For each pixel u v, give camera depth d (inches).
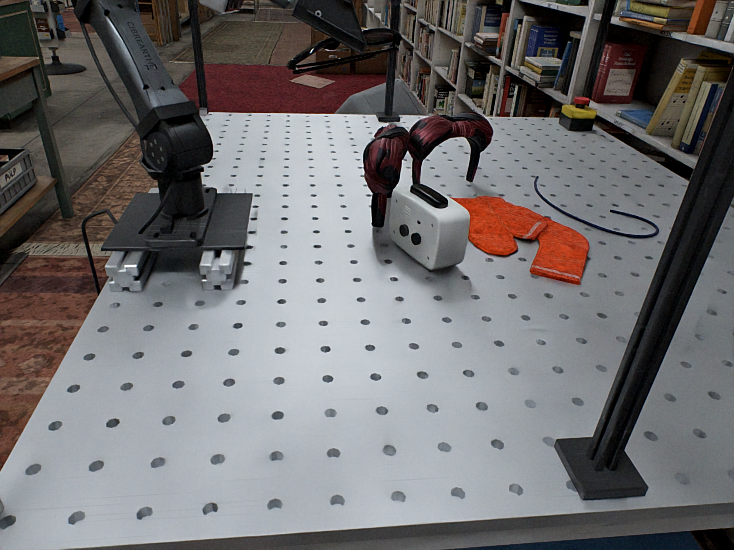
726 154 12.94
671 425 21.53
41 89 95.89
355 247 33.23
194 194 30.15
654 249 34.73
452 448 20.05
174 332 25.27
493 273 31.23
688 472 19.57
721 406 22.58
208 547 16.84
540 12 104.39
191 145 28.04
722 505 18.60
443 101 170.14
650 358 16.49
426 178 43.90
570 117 57.46
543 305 28.57
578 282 30.39
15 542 16.25
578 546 42.30
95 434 19.90
